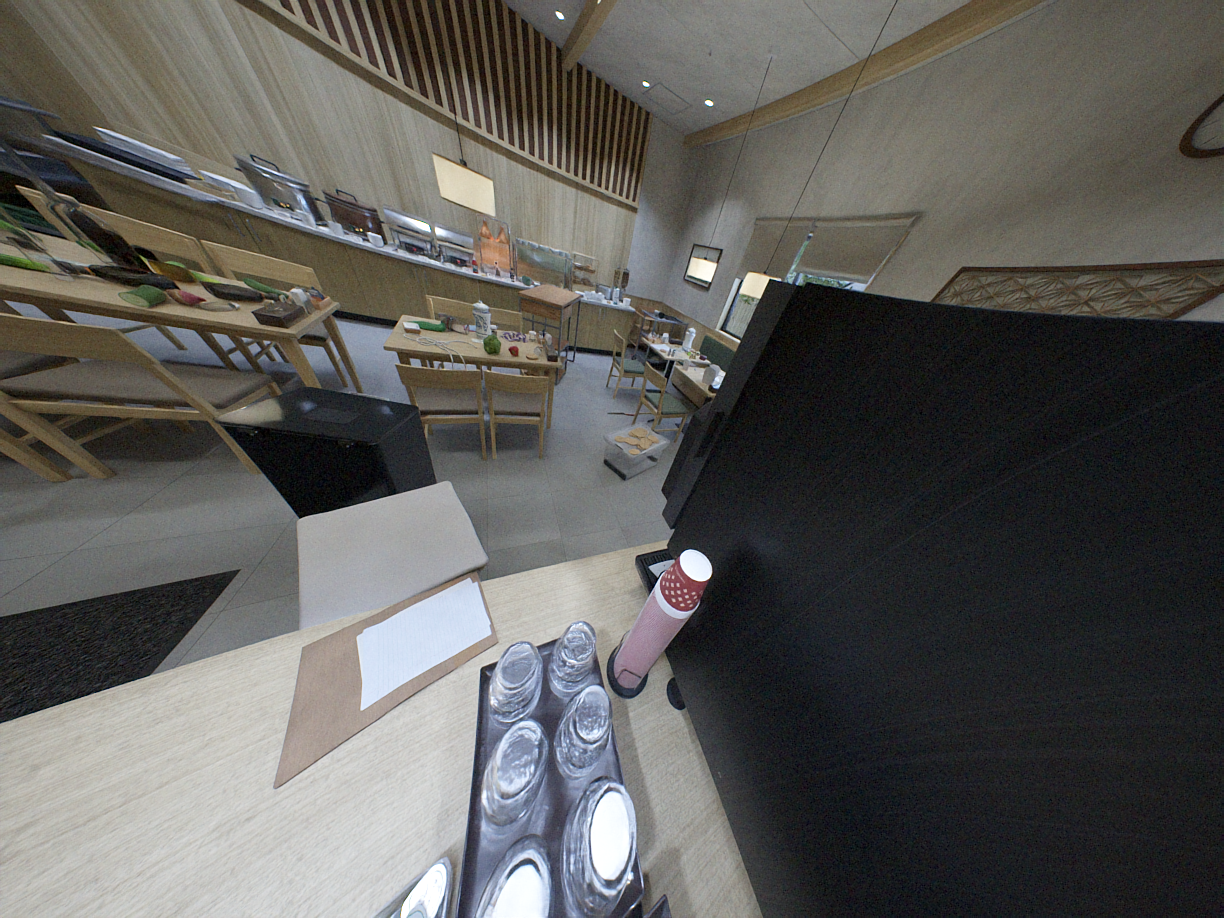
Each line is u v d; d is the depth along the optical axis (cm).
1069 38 204.0
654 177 446.7
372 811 51.4
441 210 389.9
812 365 33.7
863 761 32.8
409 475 137.3
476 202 187.6
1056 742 23.0
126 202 299.7
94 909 46.9
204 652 124.7
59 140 282.7
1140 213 181.8
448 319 238.3
